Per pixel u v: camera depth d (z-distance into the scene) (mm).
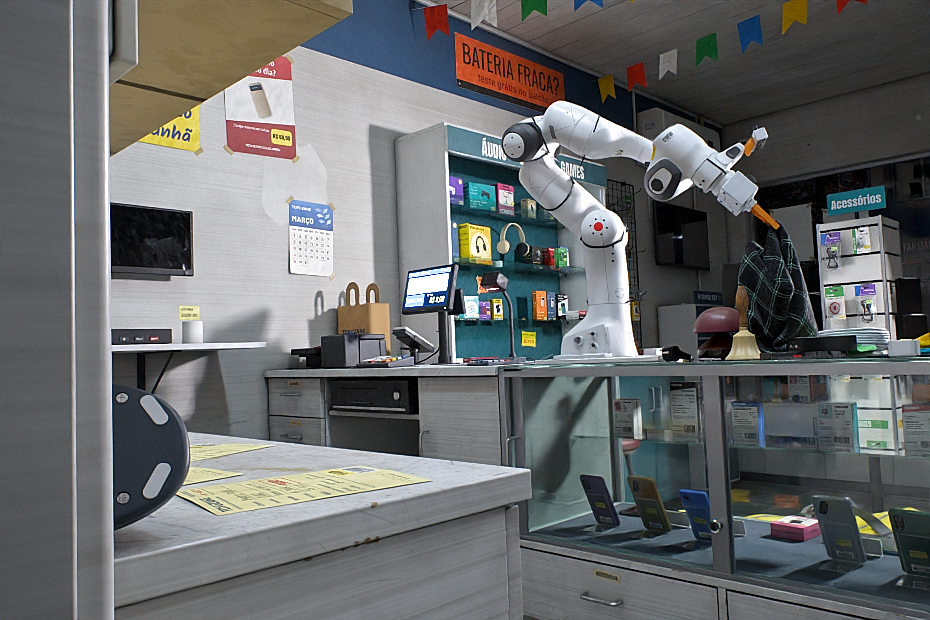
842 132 5143
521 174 2019
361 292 3156
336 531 418
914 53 4445
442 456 2111
